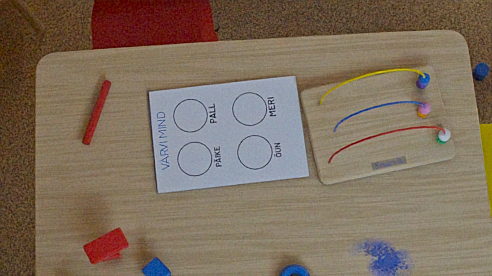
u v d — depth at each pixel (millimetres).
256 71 1806
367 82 1782
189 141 1760
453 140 1764
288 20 2400
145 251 1704
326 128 1755
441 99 1773
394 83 1781
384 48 1819
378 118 1761
